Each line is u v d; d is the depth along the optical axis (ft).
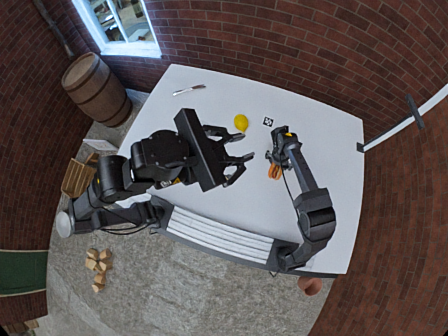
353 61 2.594
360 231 3.903
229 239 2.138
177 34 3.564
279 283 4.045
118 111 5.528
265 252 2.032
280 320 3.429
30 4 1.344
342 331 1.946
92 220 1.121
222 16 2.840
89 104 4.374
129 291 3.796
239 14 2.698
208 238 2.125
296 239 2.194
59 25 2.917
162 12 2.997
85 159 5.674
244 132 2.886
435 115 1.920
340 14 1.910
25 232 2.780
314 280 3.895
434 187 1.688
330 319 2.729
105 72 4.392
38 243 3.363
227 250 2.057
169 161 0.638
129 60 4.985
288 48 3.057
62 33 3.212
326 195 1.202
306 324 3.224
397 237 2.335
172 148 0.673
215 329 3.358
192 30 3.359
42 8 1.792
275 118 2.991
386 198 3.314
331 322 2.591
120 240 4.543
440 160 1.653
